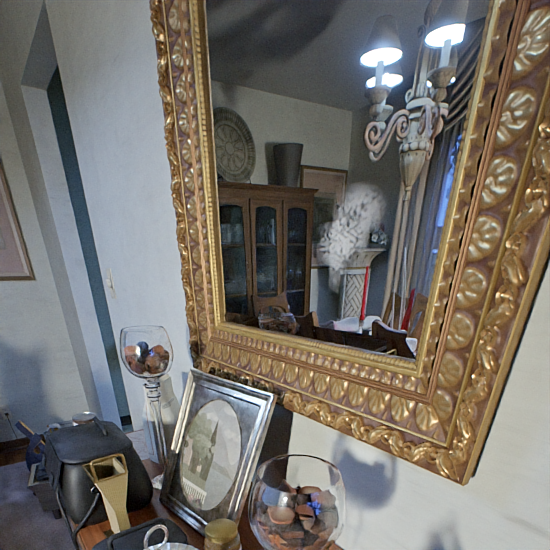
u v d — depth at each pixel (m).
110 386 2.722
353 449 0.694
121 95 1.010
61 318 2.862
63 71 1.306
